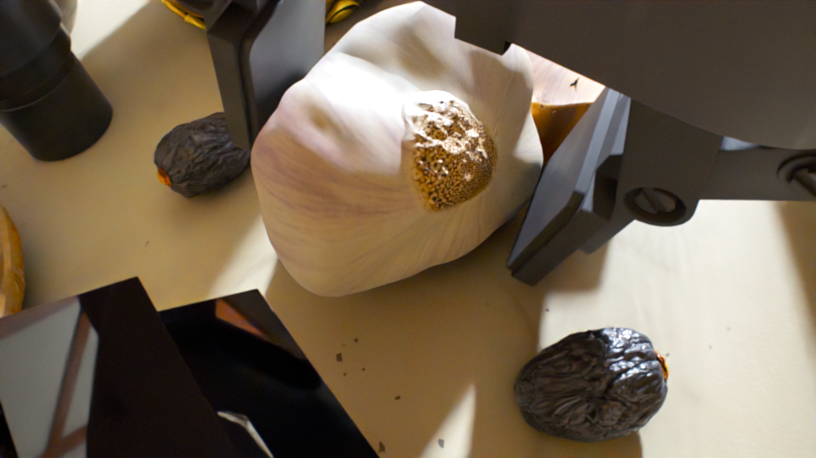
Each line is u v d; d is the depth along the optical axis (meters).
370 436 0.125
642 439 0.118
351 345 0.137
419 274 0.146
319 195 0.103
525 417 0.116
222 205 0.166
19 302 0.143
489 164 0.122
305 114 0.104
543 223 0.112
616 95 0.108
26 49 0.154
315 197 0.104
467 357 0.132
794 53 0.051
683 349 0.127
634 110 0.077
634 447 0.117
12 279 0.141
